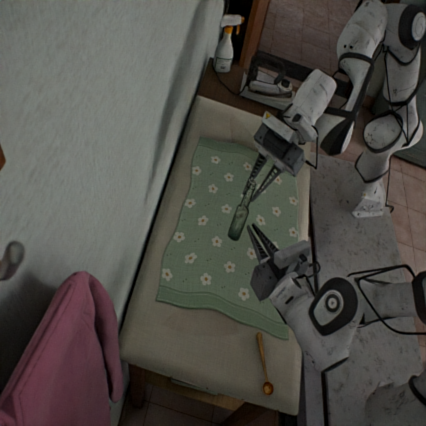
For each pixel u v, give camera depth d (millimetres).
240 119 1401
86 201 467
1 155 226
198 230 1100
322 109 922
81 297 329
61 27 295
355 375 1091
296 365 941
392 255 1368
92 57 375
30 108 278
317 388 1394
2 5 213
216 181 1213
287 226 1171
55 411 317
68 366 343
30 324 370
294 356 952
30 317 367
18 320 339
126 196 689
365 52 960
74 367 355
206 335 938
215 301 990
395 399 928
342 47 987
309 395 1374
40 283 375
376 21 957
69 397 345
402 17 965
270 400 883
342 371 1091
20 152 279
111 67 441
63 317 297
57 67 306
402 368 1130
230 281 1031
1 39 221
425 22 967
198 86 1535
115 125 515
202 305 977
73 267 473
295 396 898
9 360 336
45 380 267
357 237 1381
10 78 242
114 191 594
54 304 301
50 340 277
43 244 362
